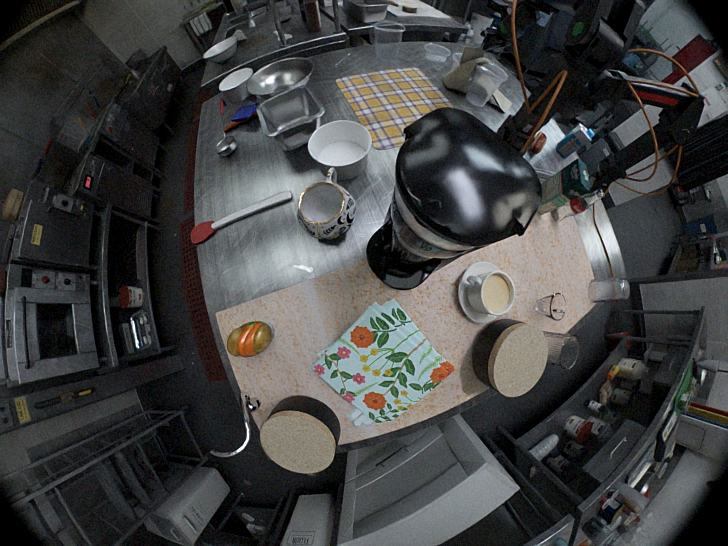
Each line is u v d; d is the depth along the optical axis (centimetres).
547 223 42.3
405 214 17.1
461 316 39.9
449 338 39.3
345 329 40.6
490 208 13.0
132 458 54.0
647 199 127.6
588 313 37.6
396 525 36.9
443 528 34.9
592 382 80.9
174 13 91.2
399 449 72.3
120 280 112.1
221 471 104.4
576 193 28.6
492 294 35.2
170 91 136.2
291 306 41.7
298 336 40.7
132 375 73.9
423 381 31.7
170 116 174.0
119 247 117.5
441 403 37.0
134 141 107.0
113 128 78.7
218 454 20.4
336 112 50.1
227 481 100.0
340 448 36.2
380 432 36.4
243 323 41.5
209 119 53.7
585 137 33.6
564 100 17.4
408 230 18.6
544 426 79.9
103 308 69.0
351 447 36.2
